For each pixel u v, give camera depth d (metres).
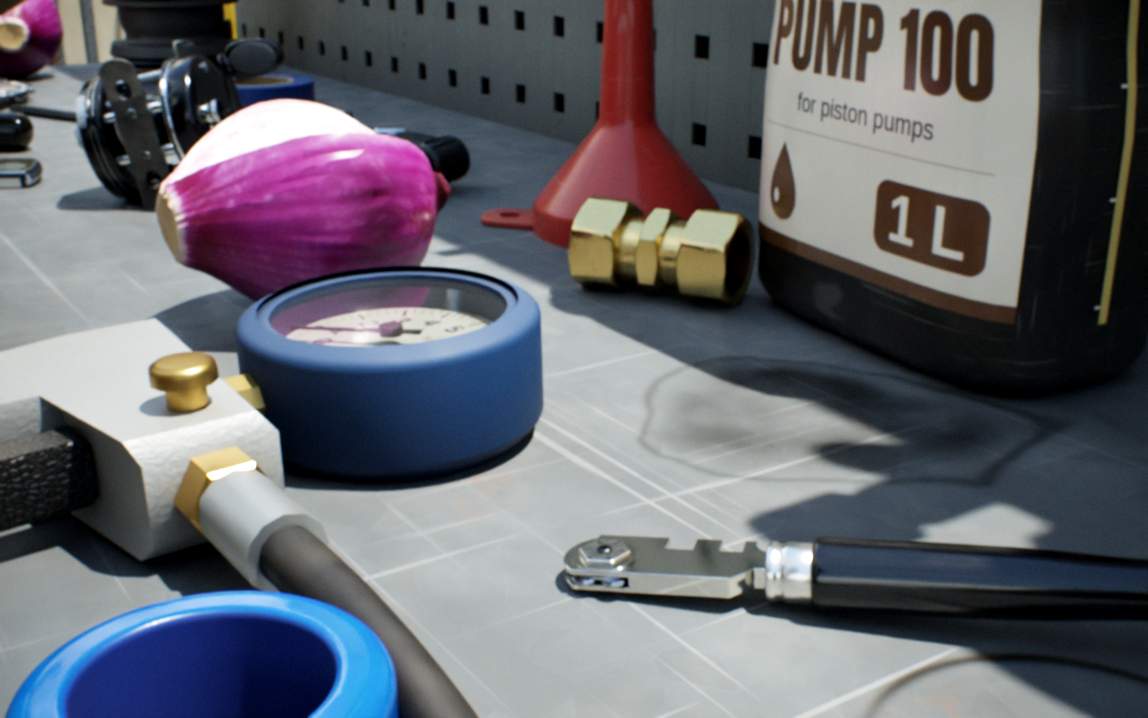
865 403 0.322
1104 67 0.295
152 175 0.539
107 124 0.511
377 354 0.266
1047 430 0.306
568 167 0.475
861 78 0.334
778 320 0.385
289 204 0.342
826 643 0.219
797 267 0.373
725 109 0.557
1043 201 0.300
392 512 0.265
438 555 0.248
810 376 0.340
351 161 0.345
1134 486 0.277
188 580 0.239
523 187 0.562
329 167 0.343
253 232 0.345
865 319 0.349
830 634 0.221
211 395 0.252
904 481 0.279
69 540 0.254
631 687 0.206
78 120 0.508
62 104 0.786
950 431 0.305
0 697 0.204
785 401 0.324
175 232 0.353
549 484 0.278
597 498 0.271
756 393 0.329
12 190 0.556
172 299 0.405
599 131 0.472
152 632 0.184
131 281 0.424
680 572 0.228
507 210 0.509
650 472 0.284
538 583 0.238
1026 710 0.201
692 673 0.210
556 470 0.285
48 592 0.235
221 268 0.354
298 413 0.272
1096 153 0.299
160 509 0.236
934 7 0.308
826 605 0.223
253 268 0.352
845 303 0.356
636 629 0.223
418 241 0.364
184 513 0.232
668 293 0.408
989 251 0.309
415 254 0.366
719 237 0.385
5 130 0.631
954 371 0.326
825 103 0.349
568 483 0.278
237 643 0.189
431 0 0.758
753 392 0.329
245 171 0.344
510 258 0.451
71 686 0.170
